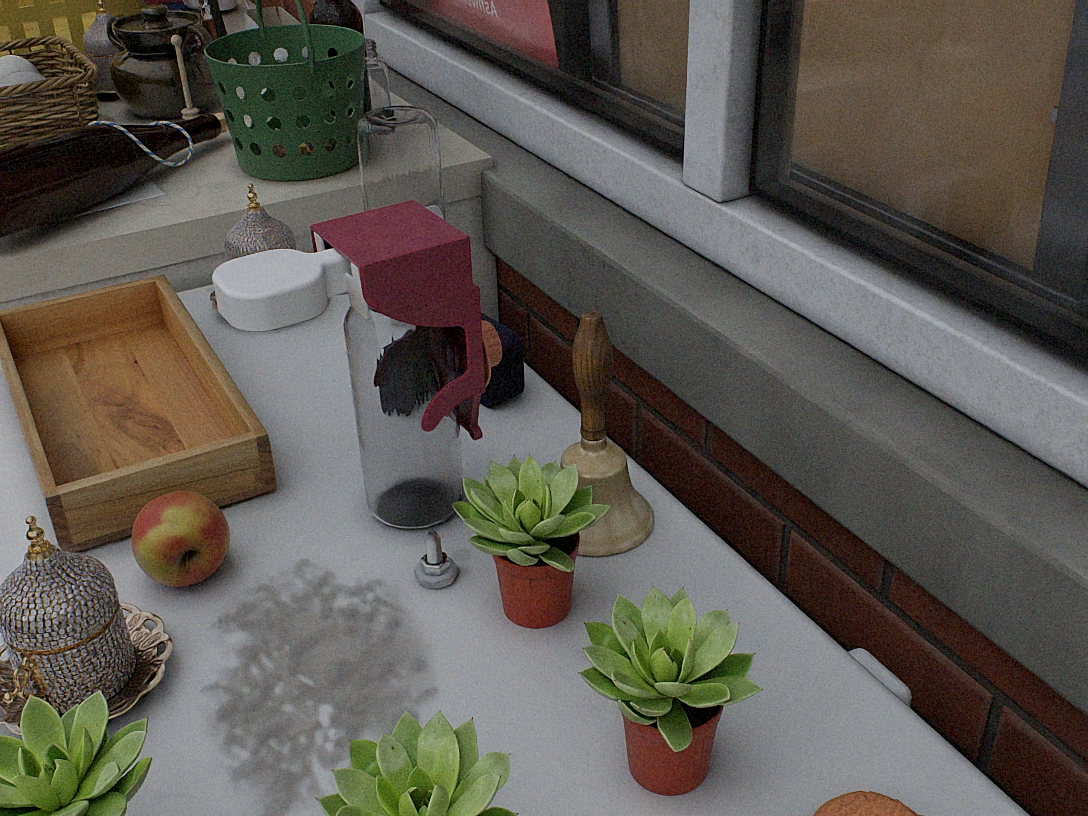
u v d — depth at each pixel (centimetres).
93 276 111.0
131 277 113.1
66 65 143.5
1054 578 69.2
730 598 73.5
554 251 115.9
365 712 65.9
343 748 63.3
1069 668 70.1
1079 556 68.7
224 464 81.1
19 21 146.7
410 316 70.9
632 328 106.2
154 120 140.2
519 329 133.3
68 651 63.6
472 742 53.6
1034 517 72.0
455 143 130.4
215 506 74.8
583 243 110.2
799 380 86.9
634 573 75.8
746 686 57.1
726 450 101.0
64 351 101.3
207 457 80.1
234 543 79.5
